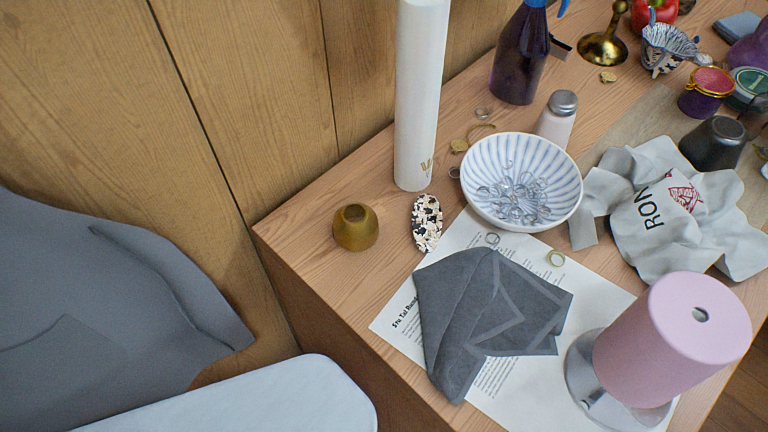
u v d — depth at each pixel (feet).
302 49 1.925
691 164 2.493
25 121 1.340
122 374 2.066
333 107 2.284
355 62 2.207
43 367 1.729
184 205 1.963
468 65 3.003
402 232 2.280
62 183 1.526
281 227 2.289
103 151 1.563
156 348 2.225
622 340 1.564
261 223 2.300
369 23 2.120
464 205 2.365
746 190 2.425
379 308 2.076
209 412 1.754
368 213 2.150
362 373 2.470
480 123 2.656
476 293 2.042
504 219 2.214
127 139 1.600
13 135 1.339
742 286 2.146
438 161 2.511
